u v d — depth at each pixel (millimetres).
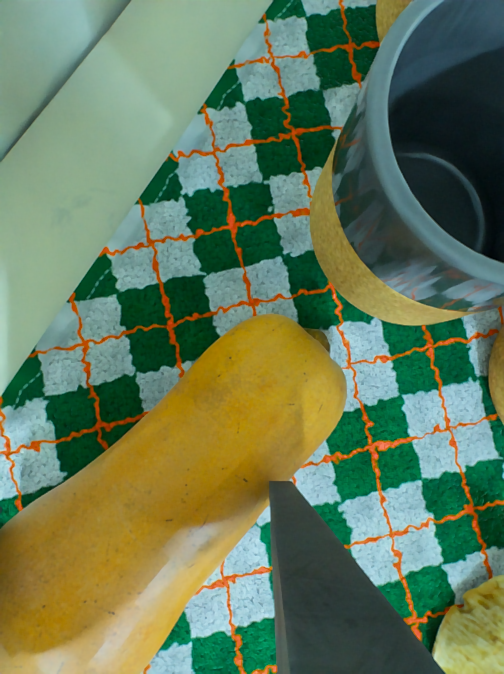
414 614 182
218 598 177
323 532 98
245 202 192
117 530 128
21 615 118
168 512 130
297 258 192
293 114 198
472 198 188
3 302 185
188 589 137
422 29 120
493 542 187
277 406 138
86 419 179
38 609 119
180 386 148
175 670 173
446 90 153
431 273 118
